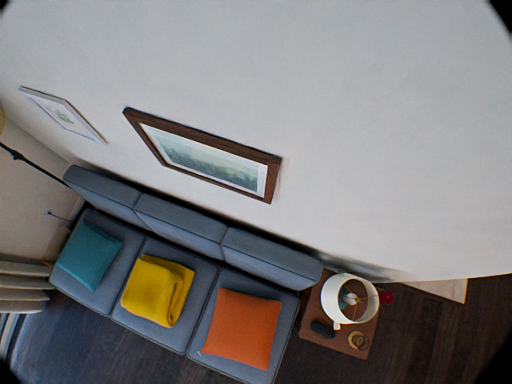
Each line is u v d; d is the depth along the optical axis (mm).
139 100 652
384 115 397
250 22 337
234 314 1561
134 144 992
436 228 677
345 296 1282
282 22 320
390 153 475
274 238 1674
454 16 229
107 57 526
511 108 284
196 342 1610
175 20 377
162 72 510
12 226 1717
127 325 1655
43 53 597
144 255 1791
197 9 346
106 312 1682
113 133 966
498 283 2061
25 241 1868
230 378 1891
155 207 1549
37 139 1720
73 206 2294
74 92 751
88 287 1667
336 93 396
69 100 826
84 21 441
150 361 1936
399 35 276
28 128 1504
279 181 793
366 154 507
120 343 1983
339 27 297
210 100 539
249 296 1633
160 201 1569
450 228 645
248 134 607
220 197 1236
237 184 929
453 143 386
